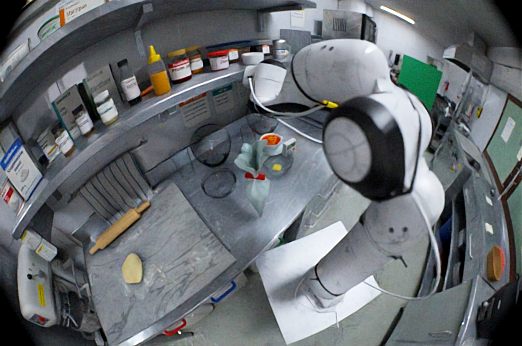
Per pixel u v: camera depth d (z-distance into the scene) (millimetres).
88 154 292
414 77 1814
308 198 744
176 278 484
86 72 330
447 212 1081
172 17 472
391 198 143
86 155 288
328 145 171
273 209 716
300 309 501
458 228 750
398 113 124
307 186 793
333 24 957
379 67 150
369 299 474
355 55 152
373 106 126
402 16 2538
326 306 455
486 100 704
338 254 291
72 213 470
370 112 123
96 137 310
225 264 533
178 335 678
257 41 701
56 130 211
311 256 661
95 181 516
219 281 505
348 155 145
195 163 954
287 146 895
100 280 404
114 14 178
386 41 4271
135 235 597
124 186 649
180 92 438
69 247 461
